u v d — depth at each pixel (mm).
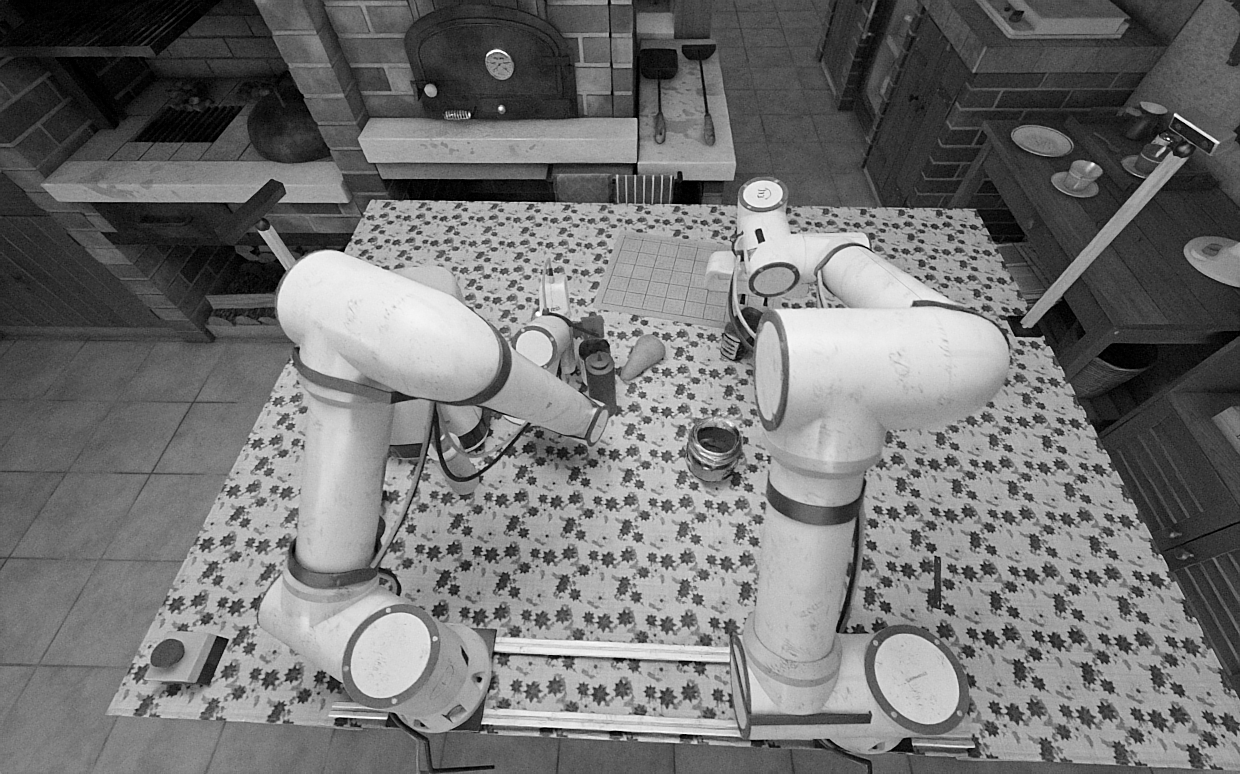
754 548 947
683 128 1624
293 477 1039
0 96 1535
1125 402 1842
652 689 823
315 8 1292
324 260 558
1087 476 1019
